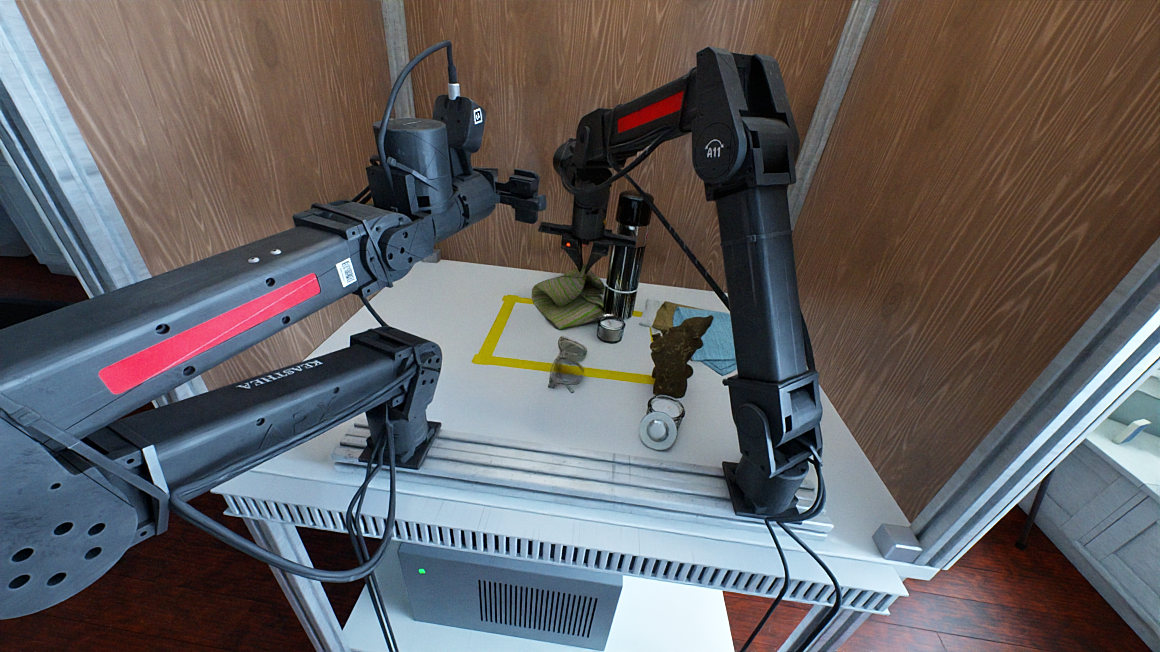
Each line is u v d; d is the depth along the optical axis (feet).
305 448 1.659
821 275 2.424
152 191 1.322
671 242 3.077
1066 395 1.049
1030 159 1.305
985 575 4.283
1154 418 4.498
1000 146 1.411
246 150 1.645
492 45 2.553
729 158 1.206
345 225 1.025
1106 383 1.020
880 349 1.865
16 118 0.949
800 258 2.698
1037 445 1.121
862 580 1.393
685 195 2.892
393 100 1.103
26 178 1.026
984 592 4.131
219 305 0.800
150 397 0.740
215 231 1.555
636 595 3.147
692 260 1.622
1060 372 1.071
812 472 1.763
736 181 1.296
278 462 1.593
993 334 1.355
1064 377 1.075
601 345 2.464
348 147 2.285
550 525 1.472
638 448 1.799
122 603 3.468
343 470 1.567
